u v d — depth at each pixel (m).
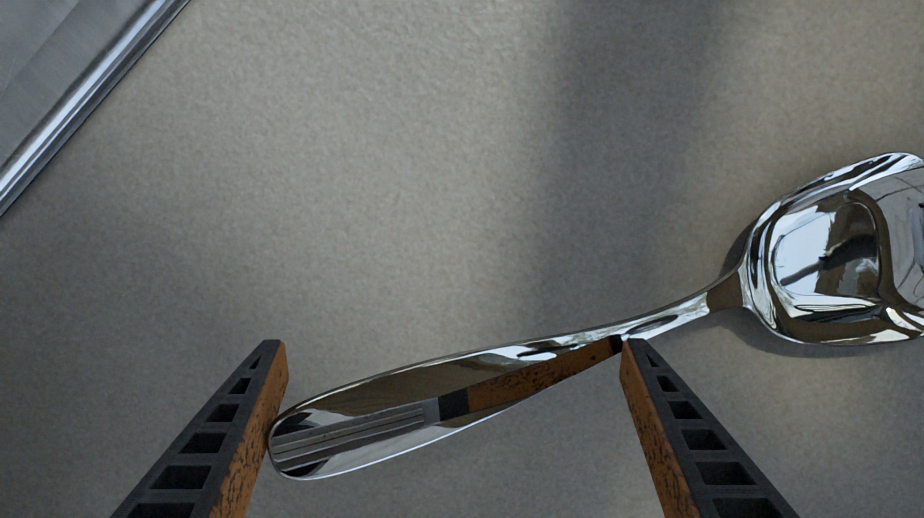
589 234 0.216
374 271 0.217
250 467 0.147
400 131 0.211
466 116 0.211
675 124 0.211
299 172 0.213
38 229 0.216
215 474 0.133
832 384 0.223
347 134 0.211
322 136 0.211
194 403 0.224
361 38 0.207
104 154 0.212
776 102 0.210
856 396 0.223
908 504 0.229
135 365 0.222
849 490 0.228
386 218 0.215
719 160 0.212
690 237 0.216
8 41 0.205
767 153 0.212
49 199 0.214
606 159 0.212
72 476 0.227
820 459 0.226
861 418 0.224
